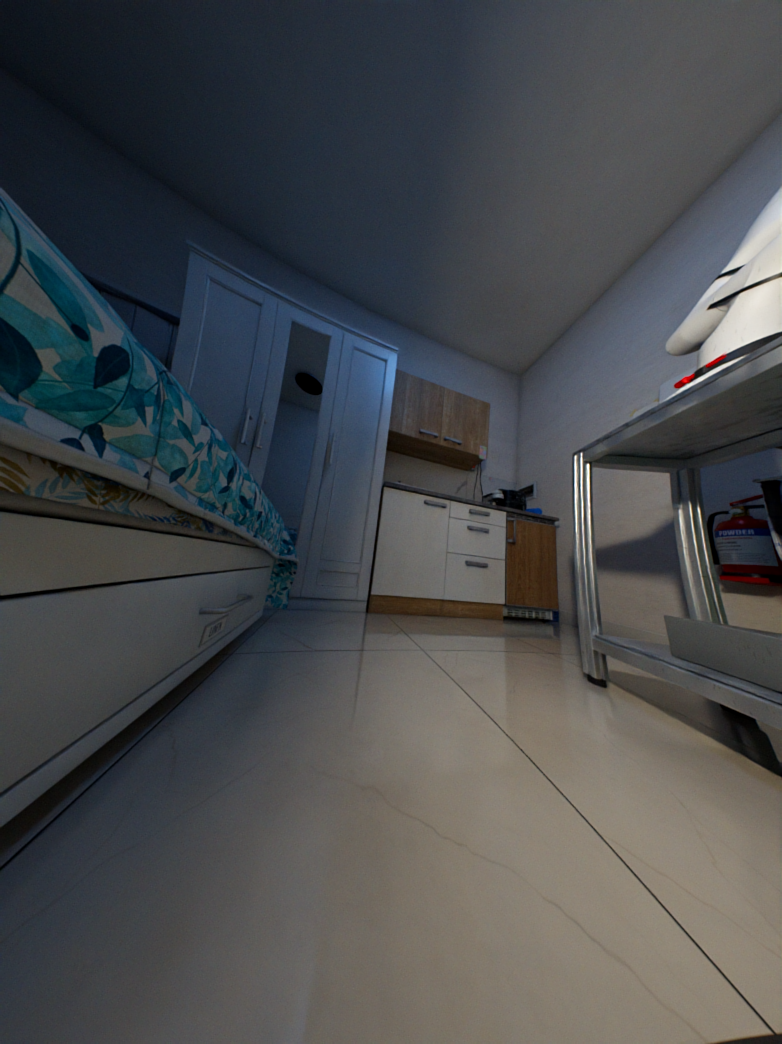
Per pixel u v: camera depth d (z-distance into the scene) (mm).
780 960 279
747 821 405
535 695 601
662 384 1460
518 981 216
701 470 1350
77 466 200
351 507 1403
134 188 1823
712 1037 228
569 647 1113
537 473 2278
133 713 343
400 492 1471
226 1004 197
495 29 1345
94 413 203
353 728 405
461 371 2512
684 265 1661
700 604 803
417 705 486
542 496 2180
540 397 2422
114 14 1506
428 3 1322
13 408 169
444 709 485
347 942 215
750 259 757
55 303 182
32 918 238
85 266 1672
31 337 173
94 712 288
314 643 767
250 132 1621
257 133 1617
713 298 752
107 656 280
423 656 752
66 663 244
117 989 206
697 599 815
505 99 1446
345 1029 192
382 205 1727
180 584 364
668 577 1377
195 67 1530
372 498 1442
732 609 1210
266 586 869
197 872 246
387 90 1452
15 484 182
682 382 742
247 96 1543
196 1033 191
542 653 954
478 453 2023
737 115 1537
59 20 1569
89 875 253
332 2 1348
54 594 222
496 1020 203
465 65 1395
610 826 331
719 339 712
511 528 1705
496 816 306
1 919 241
